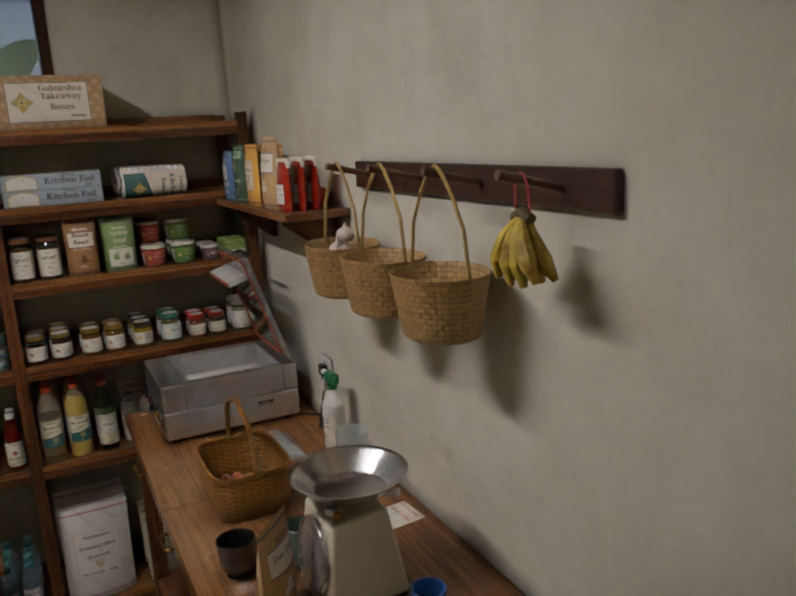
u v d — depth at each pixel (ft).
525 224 3.937
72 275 8.800
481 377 5.290
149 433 8.388
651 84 3.492
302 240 8.365
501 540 5.379
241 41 9.336
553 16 4.036
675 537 3.794
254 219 8.976
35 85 8.343
